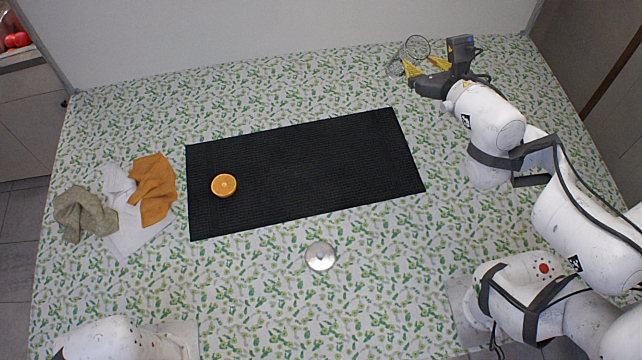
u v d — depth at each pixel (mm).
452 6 1312
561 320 549
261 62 1380
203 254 1028
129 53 1256
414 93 1296
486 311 667
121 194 1087
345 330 928
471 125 599
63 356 592
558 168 504
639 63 1612
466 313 921
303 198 1105
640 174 1706
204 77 1351
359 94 1296
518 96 1291
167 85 1338
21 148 1740
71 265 1009
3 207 1987
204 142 1206
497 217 1068
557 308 552
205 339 918
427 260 1012
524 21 1407
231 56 1362
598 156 1166
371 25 1343
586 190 1105
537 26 2279
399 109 1262
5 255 1837
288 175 1143
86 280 988
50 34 1108
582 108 2090
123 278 993
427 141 1199
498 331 872
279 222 1070
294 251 1031
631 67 1672
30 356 875
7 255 1837
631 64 1668
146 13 1139
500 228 1052
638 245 386
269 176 1142
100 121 1266
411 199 1101
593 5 1831
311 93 1301
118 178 1119
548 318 548
